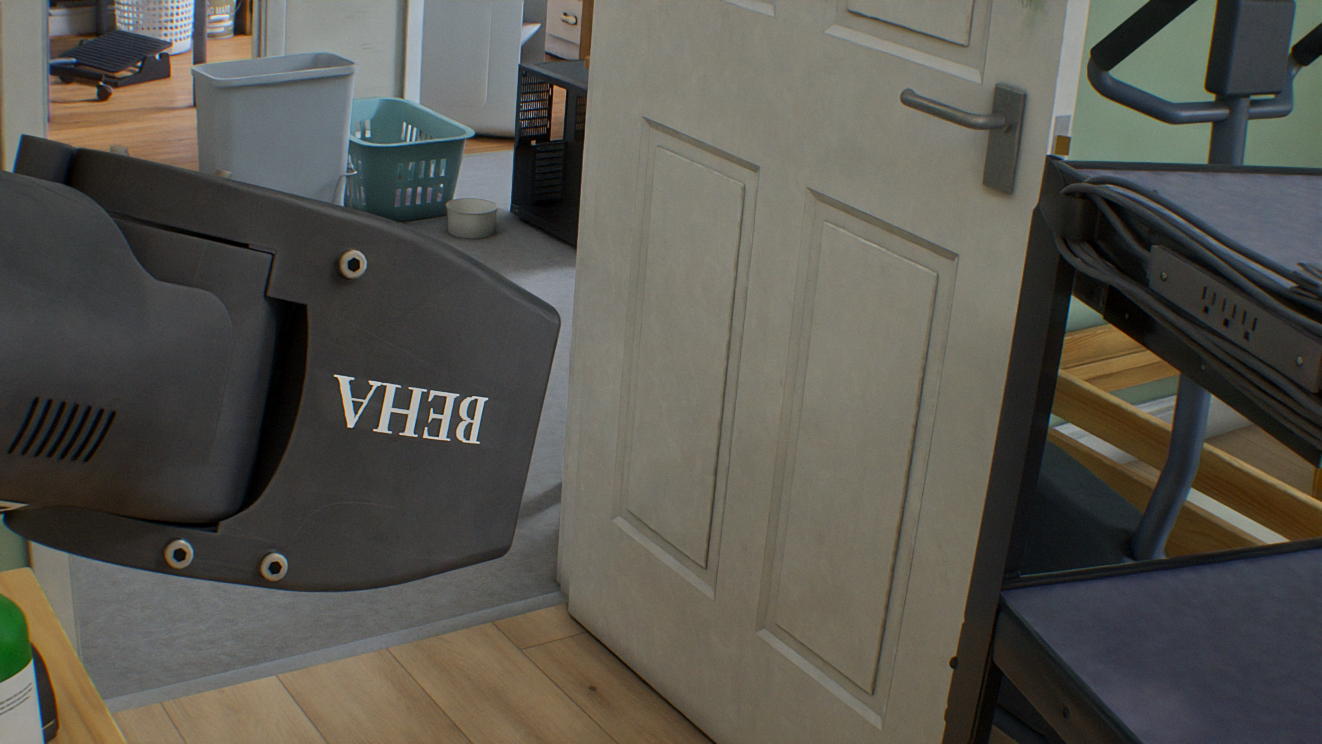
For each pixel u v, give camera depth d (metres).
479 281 0.361
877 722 2.012
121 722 2.239
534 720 2.356
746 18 2.018
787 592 2.131
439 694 2.396
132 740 2.202
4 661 0.870
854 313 1.937
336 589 0.350
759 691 2.215
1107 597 1.431
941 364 1.823
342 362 0.342
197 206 0.323
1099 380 3.156
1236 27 1.775
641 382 2.351
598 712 2.390
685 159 2.179
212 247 0.318
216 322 0.319
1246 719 1.251
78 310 0.279
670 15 2.152
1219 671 1.320
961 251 1.767
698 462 2.260
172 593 2.584
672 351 2.272
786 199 2.008
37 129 1.867
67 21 6.578
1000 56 1.670
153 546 0.327
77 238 0.286
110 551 0.324
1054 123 1.630
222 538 0.333
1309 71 3.319
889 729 1.990
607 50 2.292
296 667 2.422
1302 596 1.453
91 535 0.324
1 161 1.859
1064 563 2.148
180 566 0.326
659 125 2.215
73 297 0.278
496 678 2.451
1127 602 1.424
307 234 0.334
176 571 0.329
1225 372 1.051
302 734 2.266
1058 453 2.239
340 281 0.339
